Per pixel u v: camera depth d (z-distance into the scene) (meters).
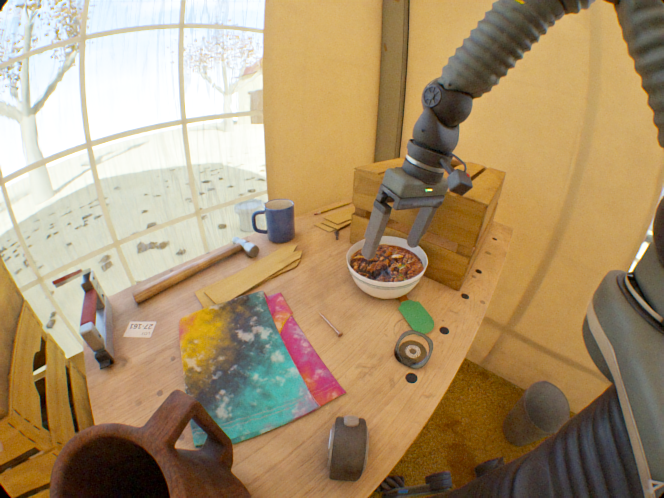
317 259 0.581
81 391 0.307
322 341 0.378
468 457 0.753
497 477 0.257
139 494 0.106
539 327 0.889
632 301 0.146
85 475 0.062
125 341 0.325
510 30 0.156
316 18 0.630
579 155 0.576
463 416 0.941
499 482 0.243
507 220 0.878
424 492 0.507
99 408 0.208
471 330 0.392
